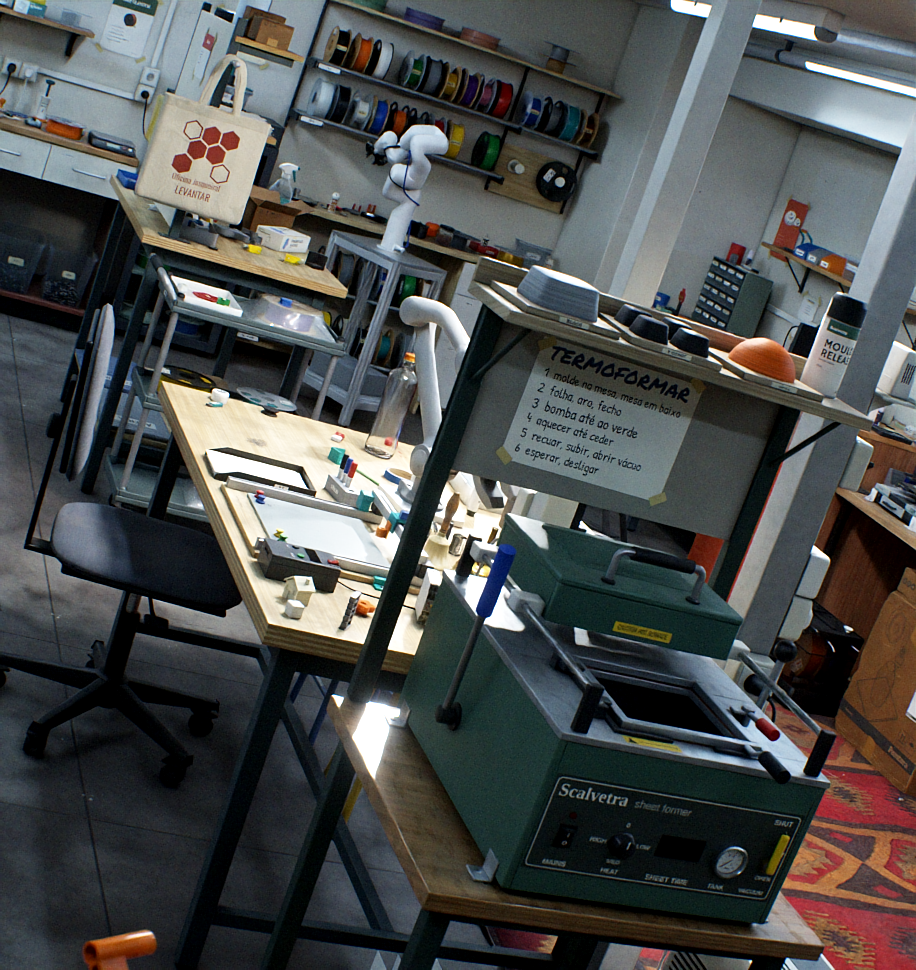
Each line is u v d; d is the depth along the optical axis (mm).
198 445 3811
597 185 8550
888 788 5518
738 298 8080
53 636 4450
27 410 6342
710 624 2633
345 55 8022
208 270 5525
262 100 8203
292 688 4682
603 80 8642
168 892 3420
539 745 2334
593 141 8723
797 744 5650
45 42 7817
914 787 5513
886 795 5445
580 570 2591
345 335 8154
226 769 4061
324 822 2847
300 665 3012
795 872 4592
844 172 7890
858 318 2778
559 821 2325
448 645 2713
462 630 2675
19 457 5776
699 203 8331
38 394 6600
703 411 2851
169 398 4122
